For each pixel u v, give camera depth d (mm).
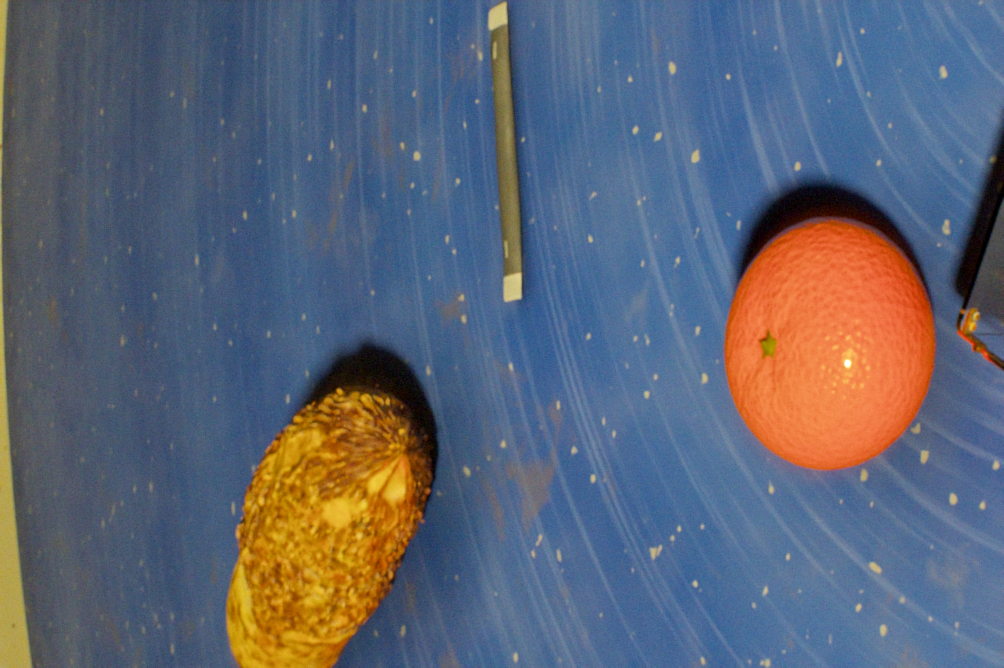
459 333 700
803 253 465
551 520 646
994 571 466
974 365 473
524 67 660
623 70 608
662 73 590
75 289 1092
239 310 878
